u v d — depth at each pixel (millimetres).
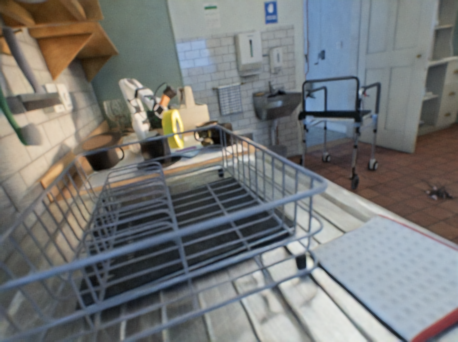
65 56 887
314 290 276
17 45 567
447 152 2625
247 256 233
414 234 312
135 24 1557
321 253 316
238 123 2842
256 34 2455
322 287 276
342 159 2880
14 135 567
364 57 2945
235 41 2515
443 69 2964
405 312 228
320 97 4141
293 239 245
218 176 627
